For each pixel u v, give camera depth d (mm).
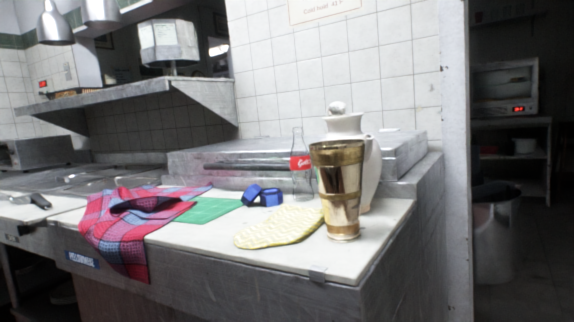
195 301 593
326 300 442
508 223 1846
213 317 574
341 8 1145
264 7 1305
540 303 1711
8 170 2211
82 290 892
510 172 3719
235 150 983
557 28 3291
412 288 664
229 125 1513
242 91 1438
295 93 1303
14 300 1735
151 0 1626
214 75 8765
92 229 734
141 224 711
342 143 562
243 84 1428
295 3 1230
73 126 2064
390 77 1104
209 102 1330
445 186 1066
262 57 1352
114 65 2959
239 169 883
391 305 534
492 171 3808
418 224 718
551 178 3453
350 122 625
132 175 1408
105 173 1588
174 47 1236
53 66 2228
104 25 1564
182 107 1652
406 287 621
